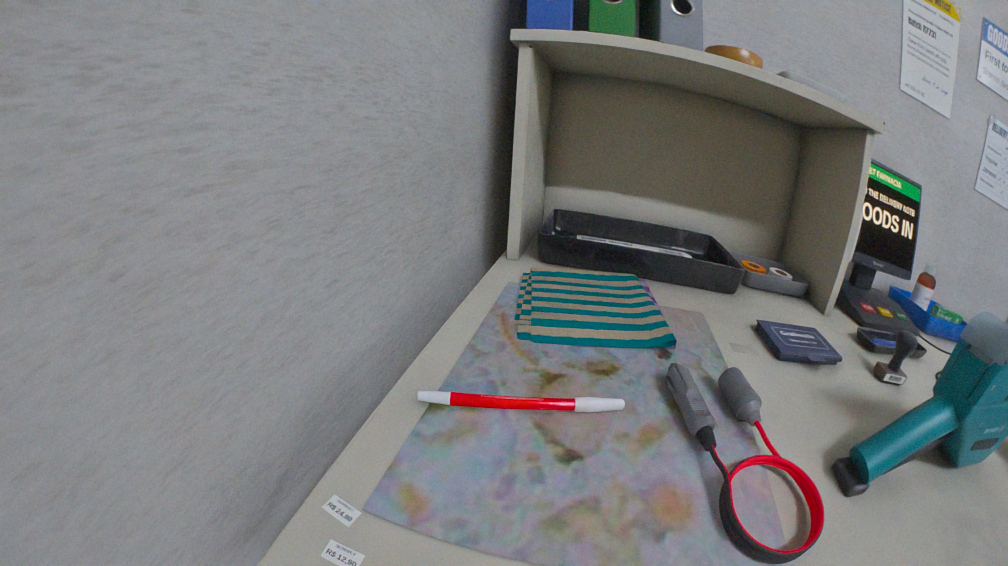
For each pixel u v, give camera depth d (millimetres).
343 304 243
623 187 622
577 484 181
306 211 188
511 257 511
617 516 159
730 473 165
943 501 91
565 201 662
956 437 99
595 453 203
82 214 56
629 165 601
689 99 514
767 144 498
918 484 115
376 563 128
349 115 203
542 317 343
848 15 305
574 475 187
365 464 185
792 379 265
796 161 488
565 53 415
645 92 533
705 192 579
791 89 291
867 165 291
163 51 66
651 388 261
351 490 166
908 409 191
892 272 393
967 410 84
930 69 256
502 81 510
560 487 179
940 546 67
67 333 54
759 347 320
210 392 129
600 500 170
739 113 493
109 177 63
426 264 377
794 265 514
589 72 525
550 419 231
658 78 467
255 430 161
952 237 373
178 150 92
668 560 130
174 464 101
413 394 247
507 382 265
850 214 338
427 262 378
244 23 97
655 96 531
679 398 230
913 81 293
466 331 331
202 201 113
